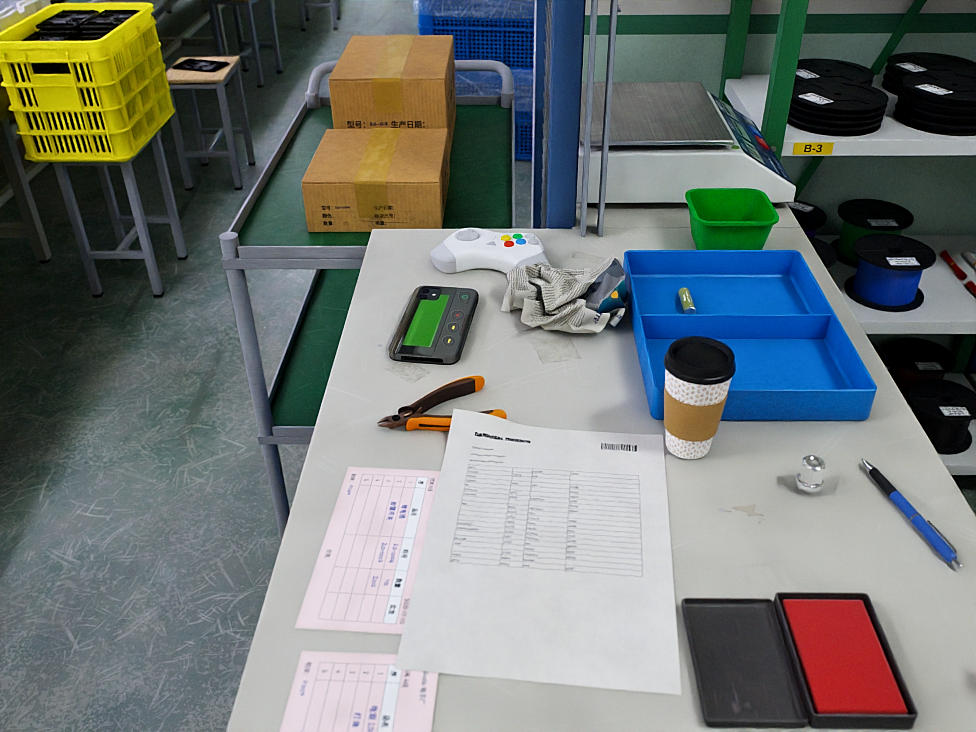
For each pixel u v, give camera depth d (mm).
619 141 1264
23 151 4007
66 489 2165
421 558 754
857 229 1981
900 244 1876
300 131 1780
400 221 1393
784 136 1598
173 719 1648
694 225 1195
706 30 1892
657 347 1012
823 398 887
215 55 5242
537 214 2094
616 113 1356
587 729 624
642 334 969
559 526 786
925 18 1871
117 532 2044
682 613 703
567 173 1233
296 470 2214
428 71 1562
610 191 1301
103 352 2658
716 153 1267
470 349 1019
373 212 1385
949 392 2085
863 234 1975
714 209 1244
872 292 1860
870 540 769
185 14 6067
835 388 944
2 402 2458
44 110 2489
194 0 6406
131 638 1799
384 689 650
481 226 1418
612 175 1287
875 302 1865
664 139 1264
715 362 803
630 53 1922
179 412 2413
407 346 1003
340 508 806
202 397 2468
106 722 1644
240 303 1384
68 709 1667
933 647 678
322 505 811
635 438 885
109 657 1762
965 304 1868
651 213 1312
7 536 2037
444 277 1159
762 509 802
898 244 1876
